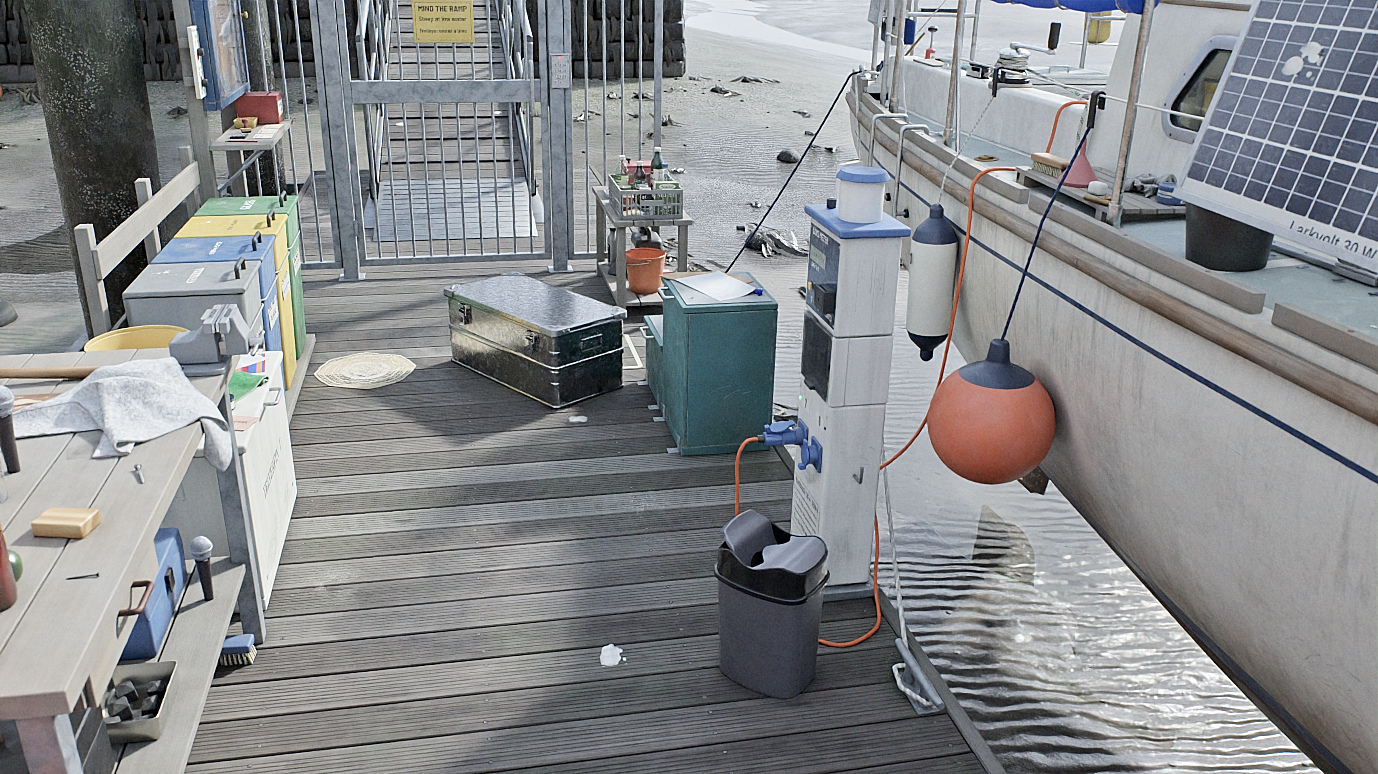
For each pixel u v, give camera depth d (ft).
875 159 14.703
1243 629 7.464
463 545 11.357
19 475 6.600
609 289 19.953
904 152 12.798
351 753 8.386
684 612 10.301
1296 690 7.090
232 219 14.536
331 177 19.490
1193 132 9.338
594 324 14.735
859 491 10.224
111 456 6.867
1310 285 7.076
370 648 9.654
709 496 12.499
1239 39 6.528
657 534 11.663
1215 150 6.562
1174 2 9.736
